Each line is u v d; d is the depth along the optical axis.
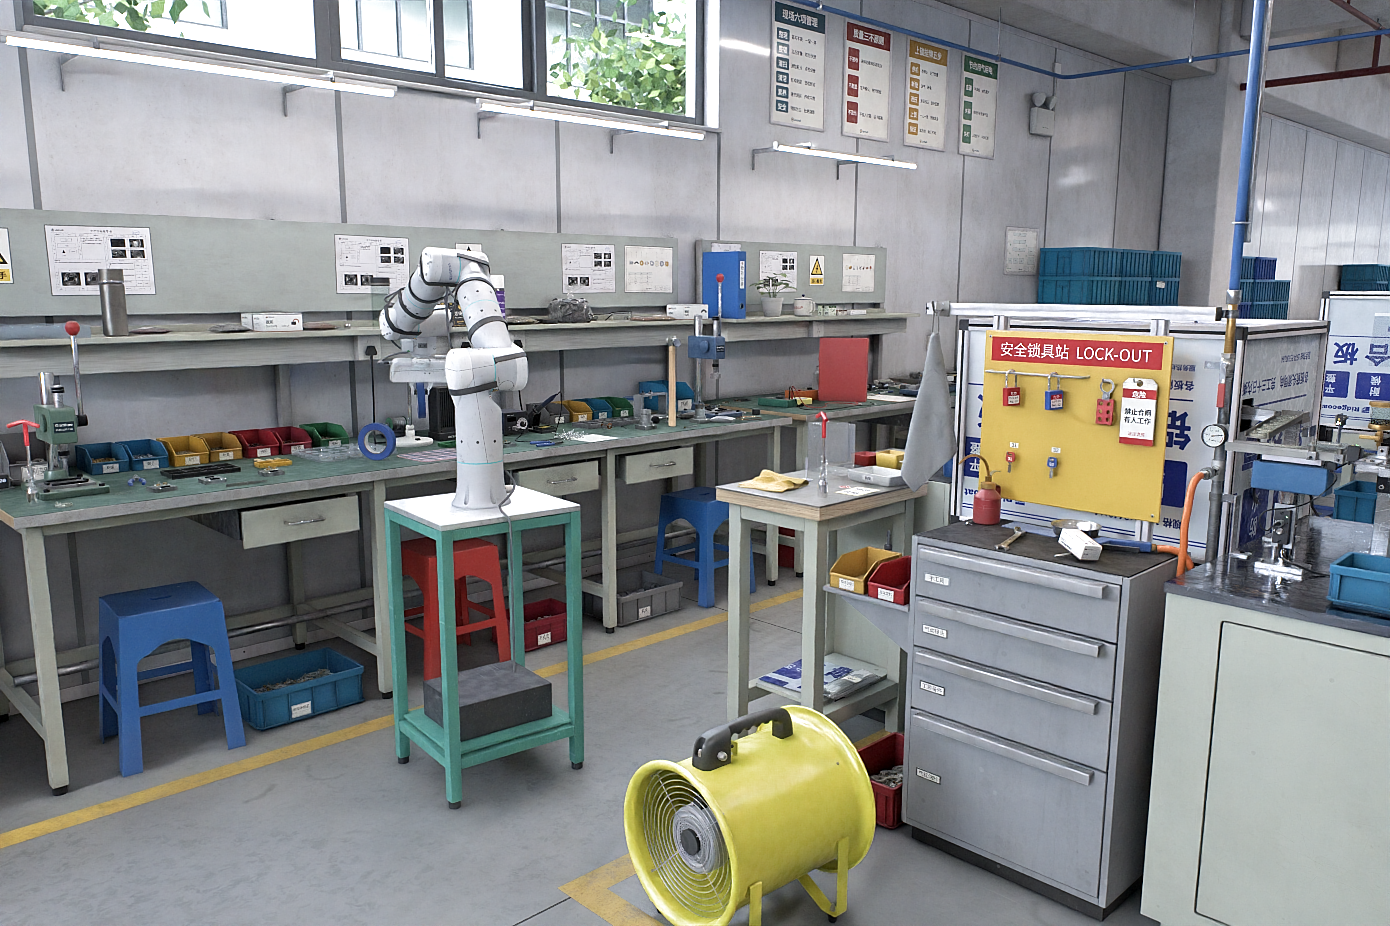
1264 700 1.979
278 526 3.131
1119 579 2.133
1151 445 2.352
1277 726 1.968
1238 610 1.993
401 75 4.119
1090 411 2.459
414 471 3.403
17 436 3.236
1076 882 2.277
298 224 3.750
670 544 5.276
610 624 4.142
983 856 2.476
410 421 3.845
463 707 2.806
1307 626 1.911
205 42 3.607
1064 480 2.525
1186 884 2.128
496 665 3.103
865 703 3.006
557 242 4.546
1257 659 1.979
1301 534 2.489
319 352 3.690
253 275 3.663
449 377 2.802
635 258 4.863
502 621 3.767
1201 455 2.440
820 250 5.783
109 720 3.189
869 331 5.910
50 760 2.798
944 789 2.497
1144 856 2.364
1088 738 2.218
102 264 3.330
